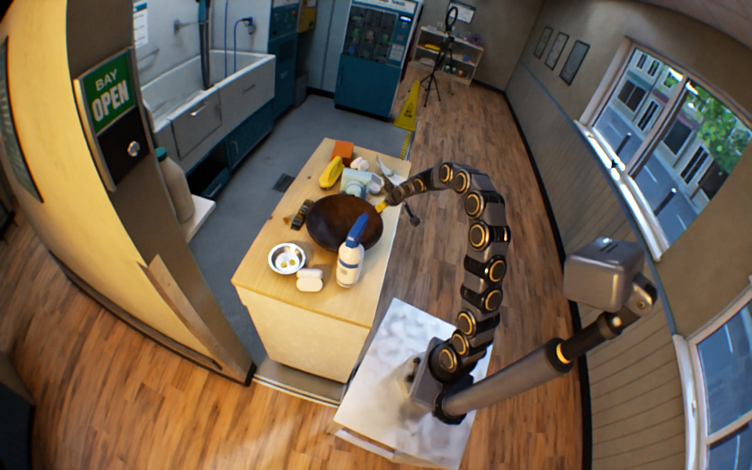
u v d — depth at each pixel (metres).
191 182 1.878
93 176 0.287
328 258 0.897
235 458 1.058
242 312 1.574
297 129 2.900
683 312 1.060
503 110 4.989
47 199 0.409
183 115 1.335
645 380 1.176
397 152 3.028
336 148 1.204
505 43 4.884
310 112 3.194
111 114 0.262
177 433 1.023
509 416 1.530
